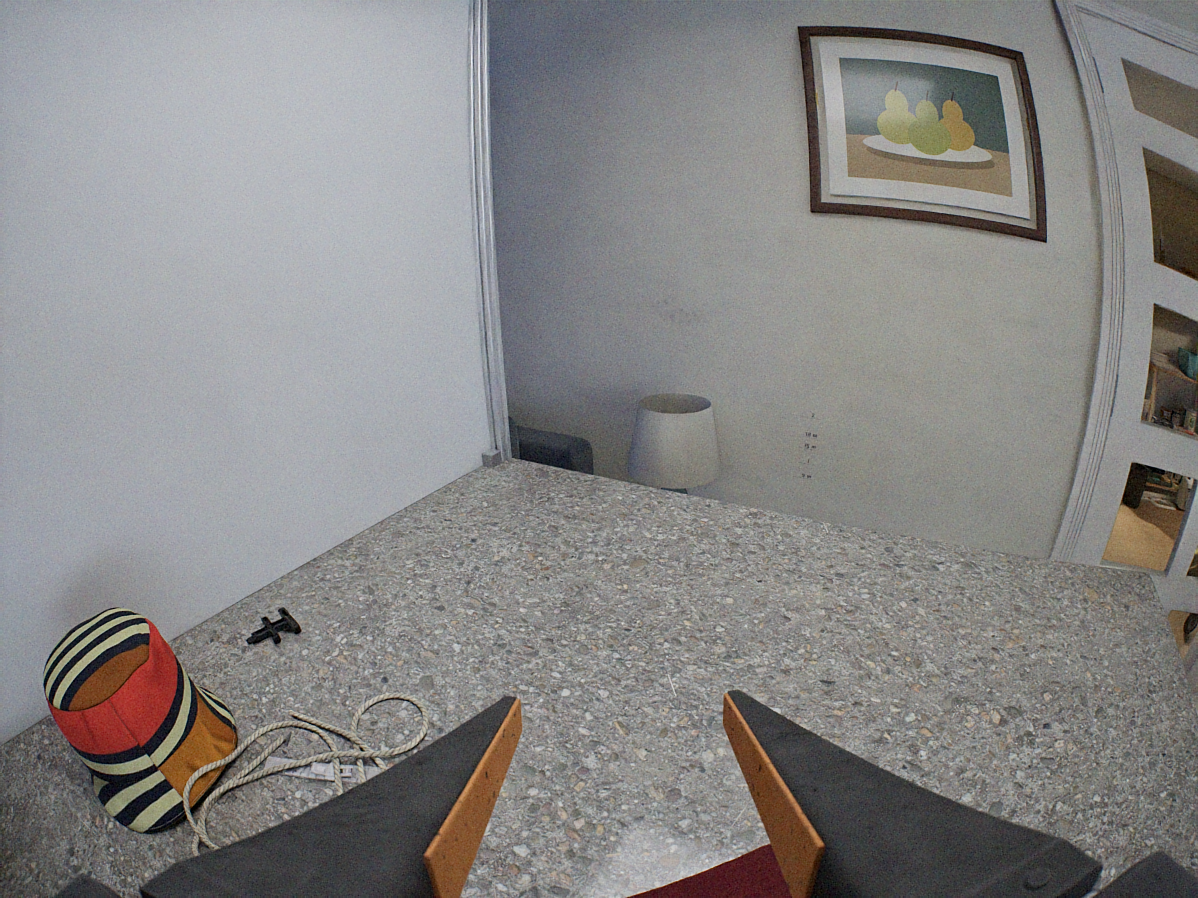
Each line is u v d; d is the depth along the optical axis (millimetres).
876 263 1043
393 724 450
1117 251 671
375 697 476
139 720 270
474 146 868
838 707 447
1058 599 513
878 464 1180
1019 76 672
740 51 1016
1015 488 996
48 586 337
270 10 454
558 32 1218
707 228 1224
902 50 811
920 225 959
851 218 1039
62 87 219
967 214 890
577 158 1333
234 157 508
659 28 1085
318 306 684
